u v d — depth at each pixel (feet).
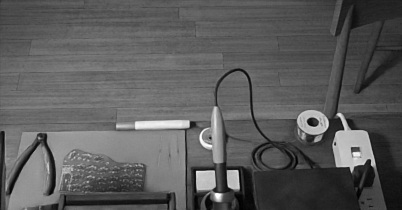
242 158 3.450
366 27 7.745
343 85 7.119
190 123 3.606
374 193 3.177
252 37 7.613
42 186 3.314
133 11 7.904
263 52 7.449
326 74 7.227
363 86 7.111
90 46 7.497
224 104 6.925
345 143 3.381
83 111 6.848
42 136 3.493
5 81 7.126
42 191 3.294
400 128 3.591
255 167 3.401
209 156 3.457
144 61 7.341
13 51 7.437
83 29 7.687
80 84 7.103
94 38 7.586
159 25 7.740
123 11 7.903
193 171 3.328
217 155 2.879
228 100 6.963
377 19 4.568
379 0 4.417
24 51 7.438
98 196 2.652
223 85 7.106
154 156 3.445
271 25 7.753
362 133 3.425
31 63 7.311
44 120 6.764
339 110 6.881
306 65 7.317
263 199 2.896
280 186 2.943
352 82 7.150
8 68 7.258
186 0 8.046
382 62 7.358
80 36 7.607
